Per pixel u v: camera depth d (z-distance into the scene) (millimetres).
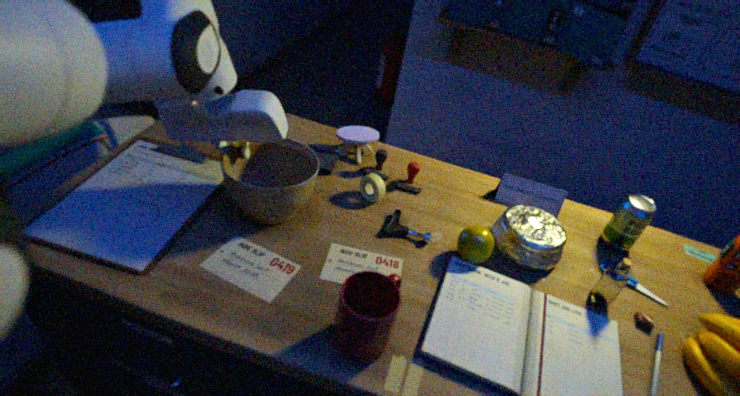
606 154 2273
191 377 666
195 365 637
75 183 733
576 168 2362
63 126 295
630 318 743
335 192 856
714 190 2223
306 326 606
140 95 501
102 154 1214
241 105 649
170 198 746
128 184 752
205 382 663
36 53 245
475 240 731
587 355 650
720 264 825
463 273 730
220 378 640
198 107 664
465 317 657
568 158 2341
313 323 612
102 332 662
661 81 1992
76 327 679
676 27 1829
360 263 719
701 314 786
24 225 638
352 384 554
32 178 1027
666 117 2081
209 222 726
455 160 2524
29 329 1057
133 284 603
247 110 642
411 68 2272
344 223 789
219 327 579
